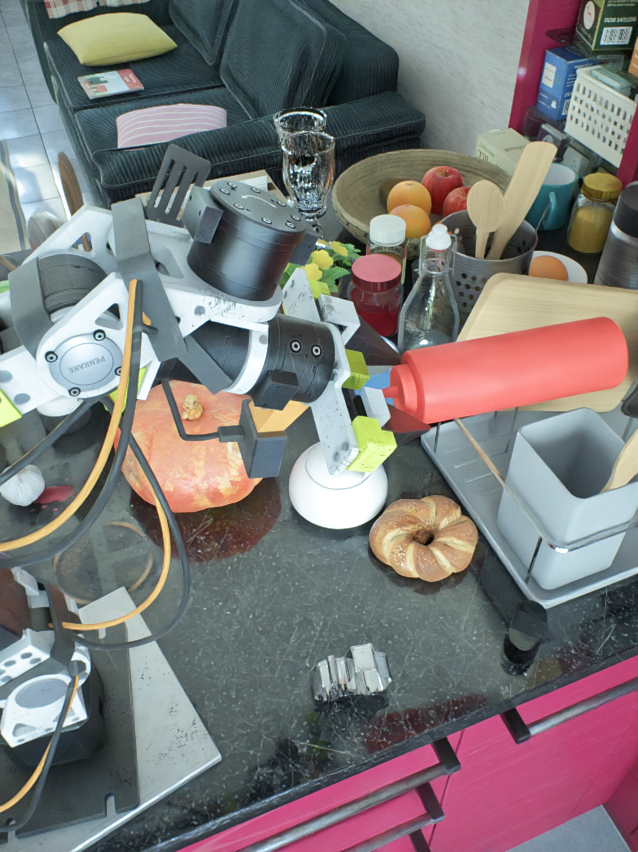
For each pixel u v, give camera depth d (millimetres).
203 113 2511
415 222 1190
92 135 2681
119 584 806
